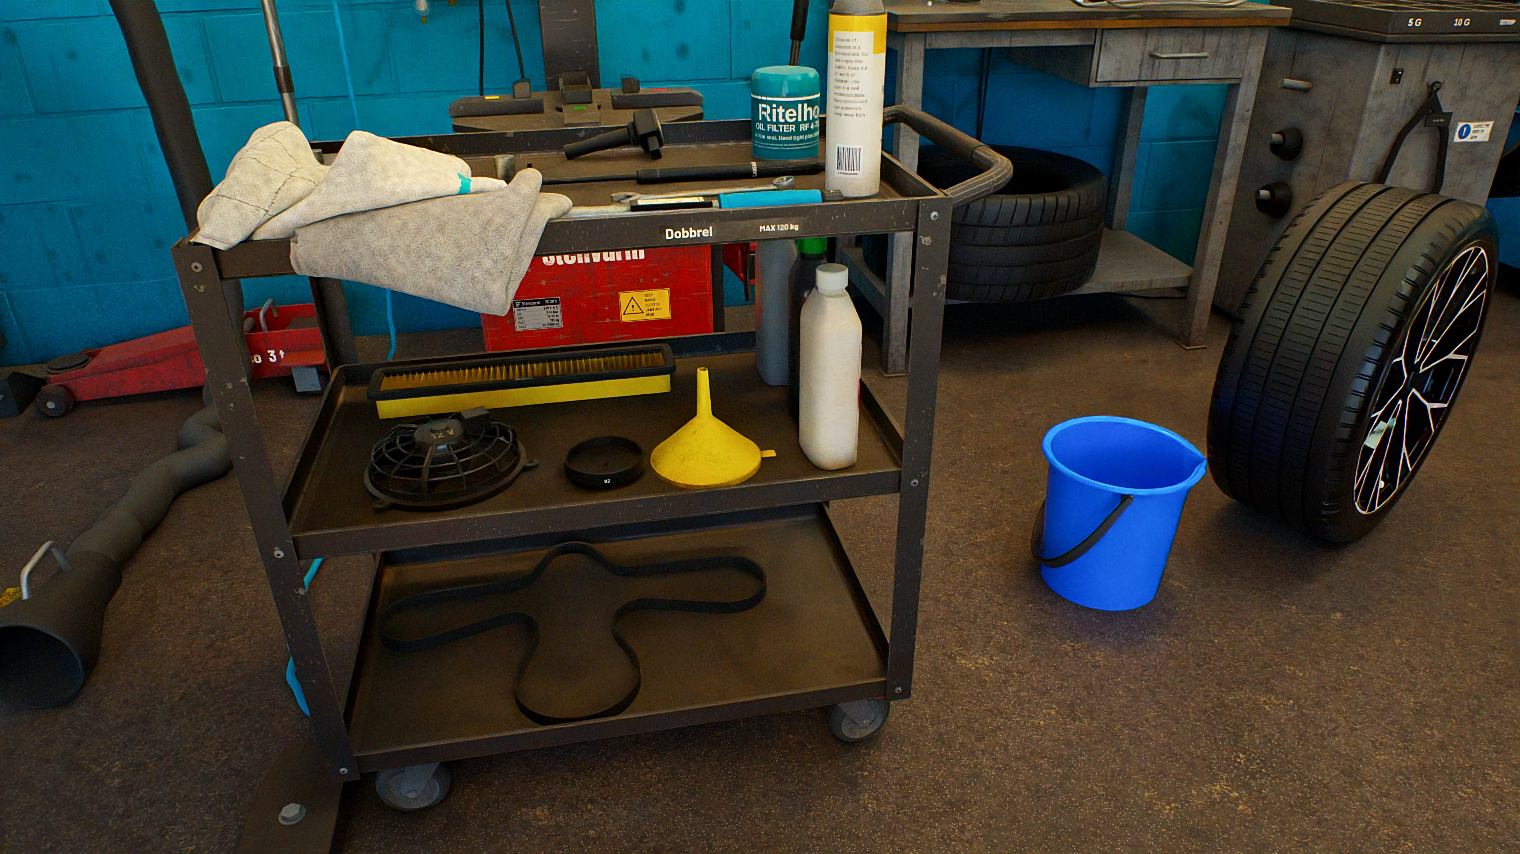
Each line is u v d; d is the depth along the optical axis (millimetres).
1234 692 1566
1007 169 1094
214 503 2088
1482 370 2643
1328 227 1685
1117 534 1666
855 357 1198
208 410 2290
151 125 2526
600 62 2679
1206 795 1384
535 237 959
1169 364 2685
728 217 1015
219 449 2154
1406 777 1404
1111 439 1841
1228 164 2531
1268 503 1831
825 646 1472
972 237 2448
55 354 2742
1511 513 2016
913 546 1255
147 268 2687
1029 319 2980
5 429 2396
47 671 1602
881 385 2578
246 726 1513
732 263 2475
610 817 1361
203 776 1424
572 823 1353
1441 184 2460
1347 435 1618
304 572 1869
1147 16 2275
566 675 1420
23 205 2552
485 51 2608
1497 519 1996
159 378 2499
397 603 1538
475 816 1363
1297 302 1662
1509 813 1342
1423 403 1911
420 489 1231
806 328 1217
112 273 2675
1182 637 1686
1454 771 1411
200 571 1872
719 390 1476
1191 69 2388
